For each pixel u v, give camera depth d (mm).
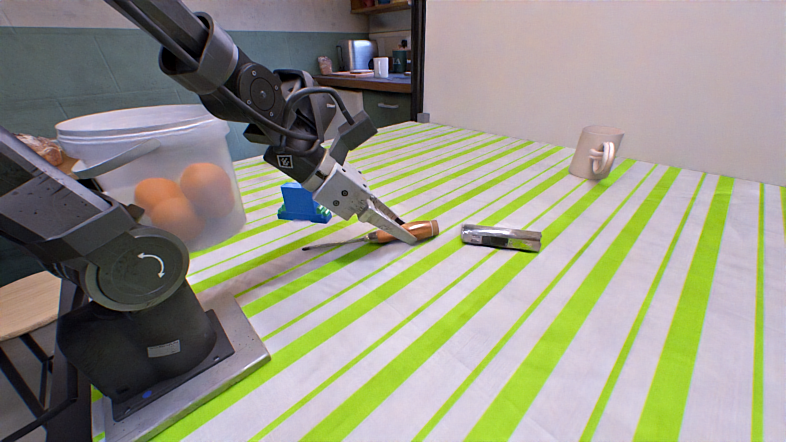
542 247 445
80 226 169
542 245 450
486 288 372
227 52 234
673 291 360
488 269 404
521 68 887
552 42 804
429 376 274
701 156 678
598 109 786
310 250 454
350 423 241
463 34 977
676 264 403
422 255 435
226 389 268
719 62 606
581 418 240
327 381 272
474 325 323
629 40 691
